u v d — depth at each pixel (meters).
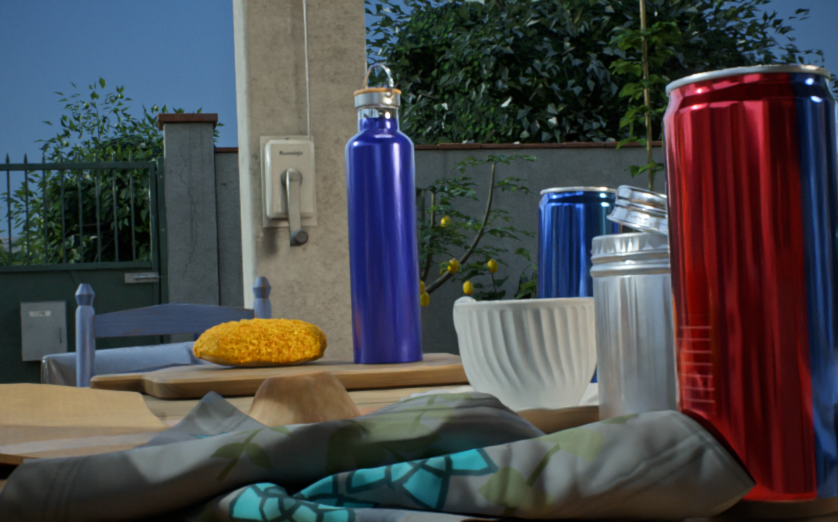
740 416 0.355
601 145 7.315
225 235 6.801
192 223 6.713
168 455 0.387
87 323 2.012
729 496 0.350
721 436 0.359
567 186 7.275
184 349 3.305
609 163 7.343
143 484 0.381
